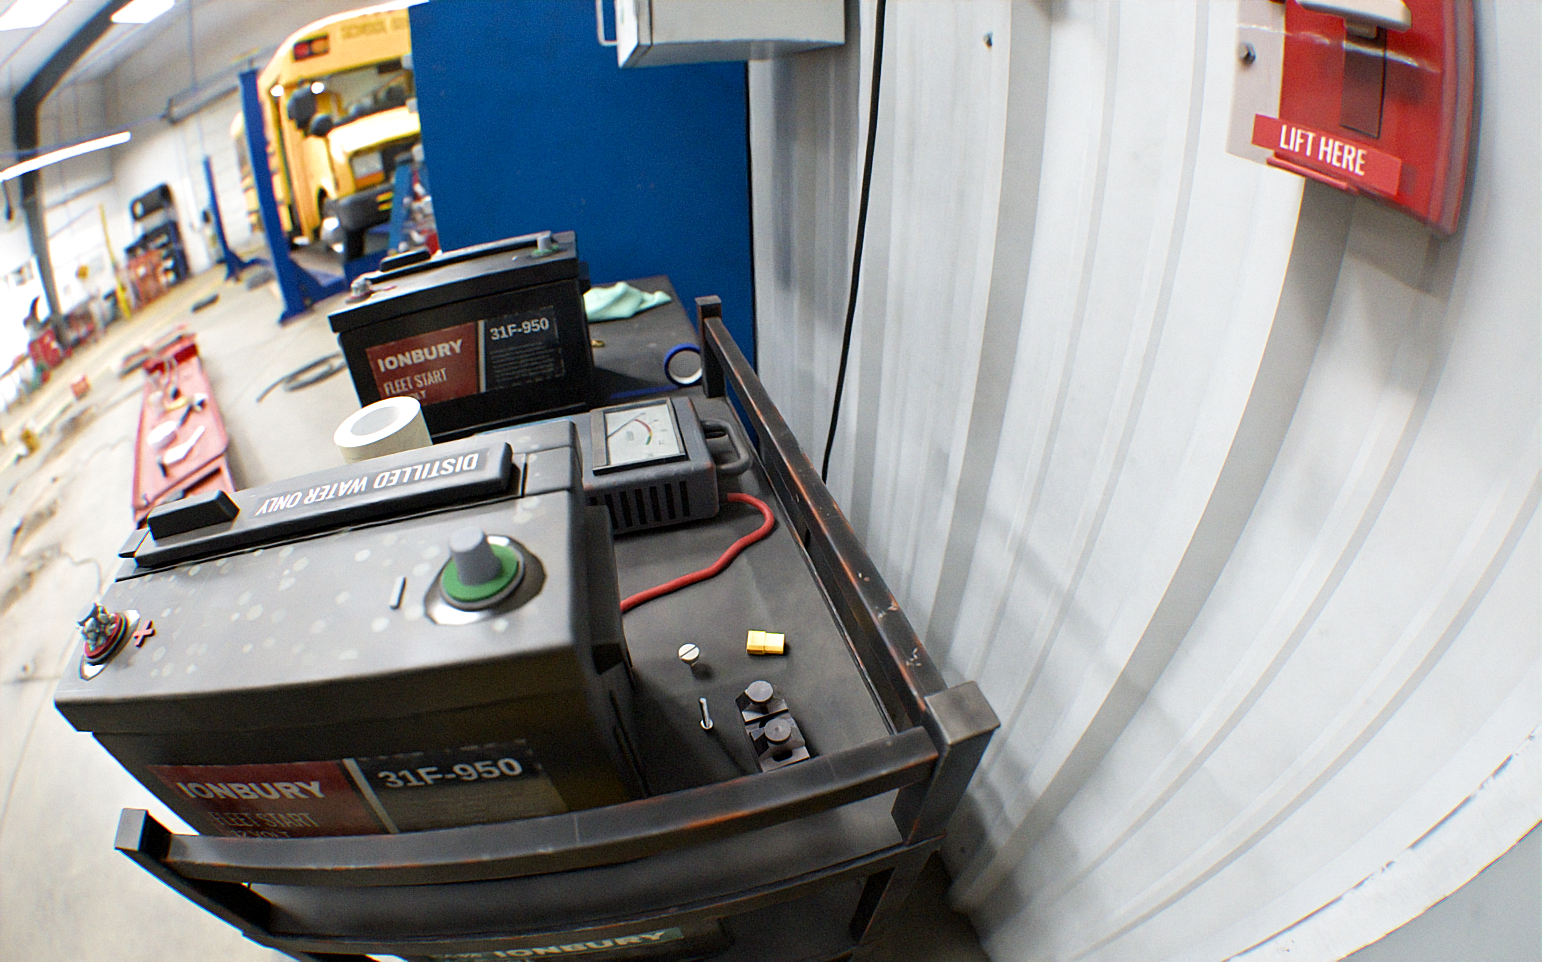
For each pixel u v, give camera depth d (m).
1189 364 0.374
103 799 0.809
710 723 0.412
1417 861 0.165
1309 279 0.246
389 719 0.210
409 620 0.211
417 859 0.219
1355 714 0.251
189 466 1.687
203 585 0.220
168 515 0.227
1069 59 0.386
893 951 0.851
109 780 0.863
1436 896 0.141
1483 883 0.180
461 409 0.726
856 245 0.545
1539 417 0.118
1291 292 0.256
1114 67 0.345
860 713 0.422
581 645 0.212
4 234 3.929
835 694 0.436
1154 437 0.425
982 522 0.717
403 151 4.348
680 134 1.177
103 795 0.818
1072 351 0.499
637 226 1.276
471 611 0.215
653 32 0.631
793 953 0.522
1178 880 0.412
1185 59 0.278
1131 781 0.490
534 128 1.075
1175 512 0.385
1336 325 0.245
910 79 0.626
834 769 0.268
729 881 0.323
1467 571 0.173
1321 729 0.281
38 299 5.373
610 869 0.326
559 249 0.685
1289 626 0.310
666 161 1.206
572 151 1.131
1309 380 0.275
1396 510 0.224
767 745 0.367
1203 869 0.382
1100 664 0.493
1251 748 0.346
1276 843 0.310
